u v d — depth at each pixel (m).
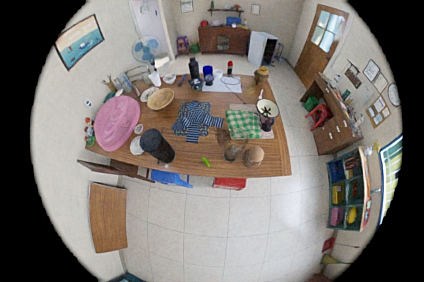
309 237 0.697
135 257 0.573
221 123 0.634
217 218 0.988
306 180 1.113
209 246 0.817
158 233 0.856
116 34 0.577
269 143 0.579
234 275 0.567
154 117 0.671
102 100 0.774
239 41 2.125
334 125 0.913
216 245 0.825
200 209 1.036
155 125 0.642
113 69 0.809
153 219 0.939
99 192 0.634
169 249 0.759
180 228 0.917
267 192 1.100
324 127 1.119
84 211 0.348
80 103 0.466
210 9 1.436
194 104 0.670
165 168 0.522
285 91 1.878
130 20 0.636
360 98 0.540
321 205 0.899
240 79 0.836
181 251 0.762
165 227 0.907
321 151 1.163
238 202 1.068
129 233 0.775
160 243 0.787
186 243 0.826
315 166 1.187
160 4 0.974
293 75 2.234
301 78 2.100
